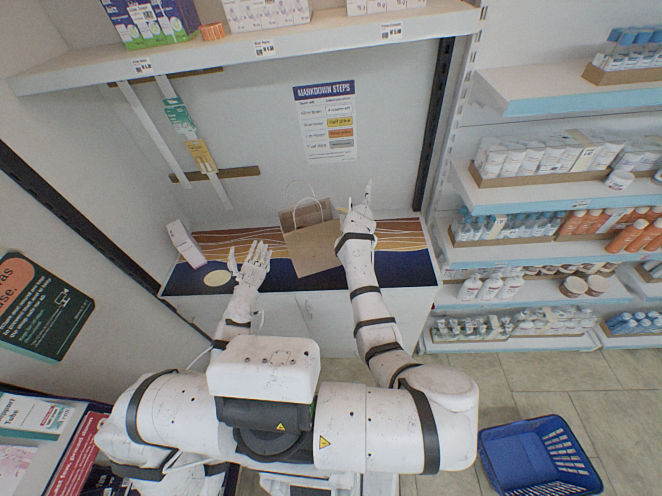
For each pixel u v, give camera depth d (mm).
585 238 1079
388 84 865
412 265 1060
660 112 870
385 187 1185
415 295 1076
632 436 1315
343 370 1688
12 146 652
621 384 1462
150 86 883
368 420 316
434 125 935
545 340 1521
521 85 690
